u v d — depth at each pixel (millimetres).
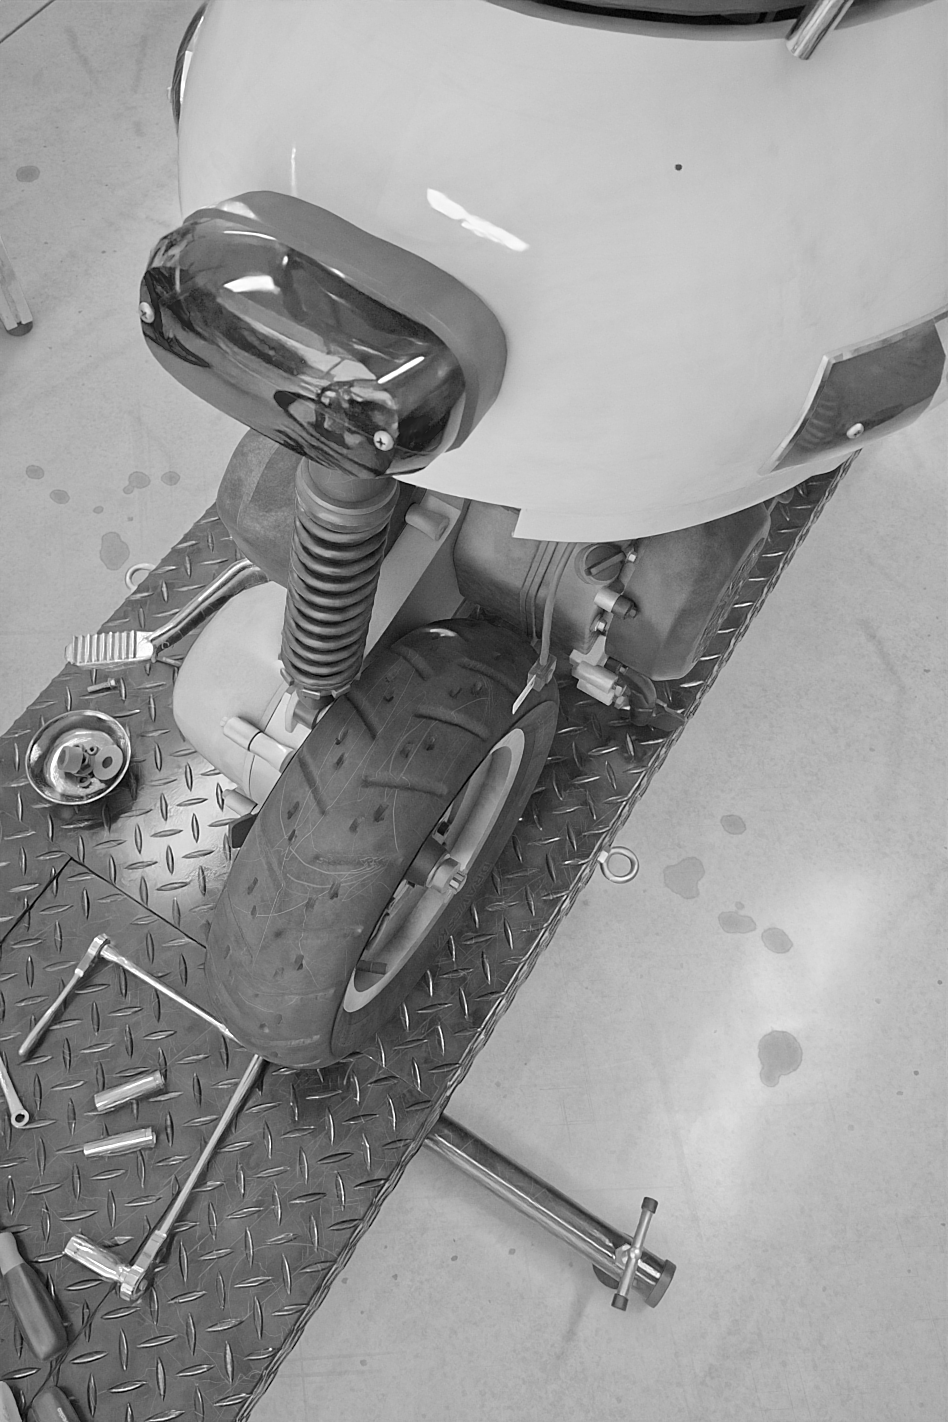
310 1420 1263
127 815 1342
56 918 1292
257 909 924
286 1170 1188
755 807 1570
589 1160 1380
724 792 1578
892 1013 1460
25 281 1924
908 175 542
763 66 495
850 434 588
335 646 877
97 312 1901
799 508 1544
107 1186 1179
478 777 1179
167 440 1798
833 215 528
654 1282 1269
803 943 1494
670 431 556
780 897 1519
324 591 836
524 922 1303
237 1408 1101
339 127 515
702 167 501
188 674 1069
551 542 1049
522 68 488
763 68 496
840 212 529
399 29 499
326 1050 1018
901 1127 1404
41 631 1655
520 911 1308
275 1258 1155
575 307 516
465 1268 1328
